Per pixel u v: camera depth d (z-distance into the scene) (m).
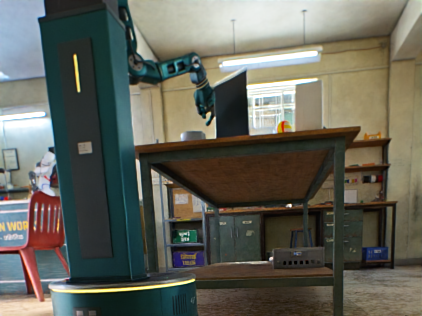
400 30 4.091
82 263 1.130
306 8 3.886
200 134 1.443
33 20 3.892
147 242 1.568
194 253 4.948
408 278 3.174
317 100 1.420
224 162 1.728
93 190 1.074
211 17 3.969
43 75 5.081
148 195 1.530
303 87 1.445
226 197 2.894
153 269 1.587
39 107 5.199
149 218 1.548
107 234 1.091
